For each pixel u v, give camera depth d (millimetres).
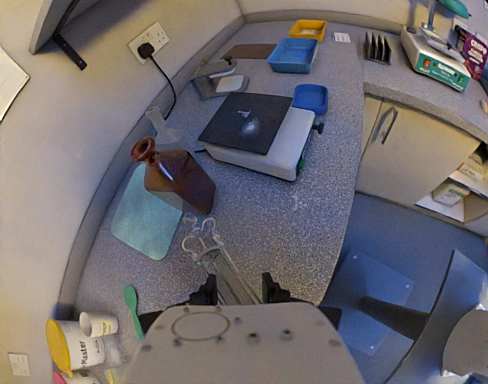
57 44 206
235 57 605
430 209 770
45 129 277
